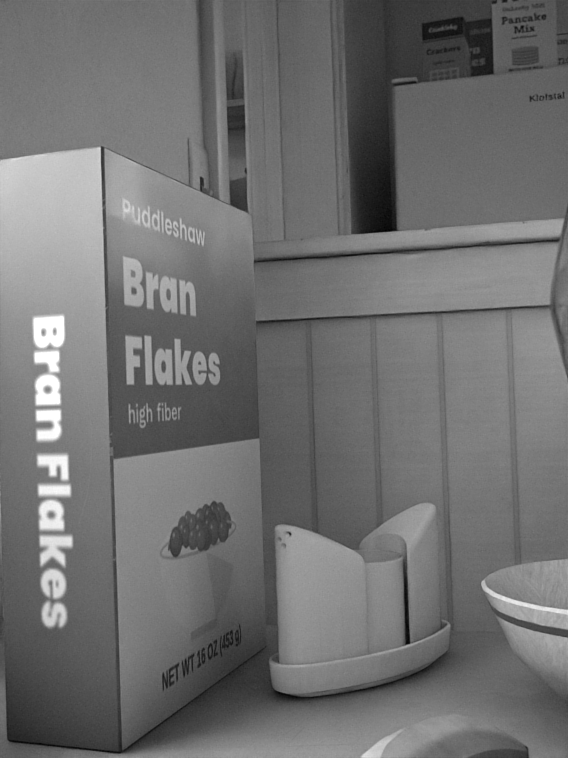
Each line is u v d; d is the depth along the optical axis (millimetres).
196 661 530
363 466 1076
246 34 2219
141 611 472
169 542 504
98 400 454
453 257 1044
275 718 491
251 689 542
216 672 554
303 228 2175
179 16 1199
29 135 824
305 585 523
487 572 1040
